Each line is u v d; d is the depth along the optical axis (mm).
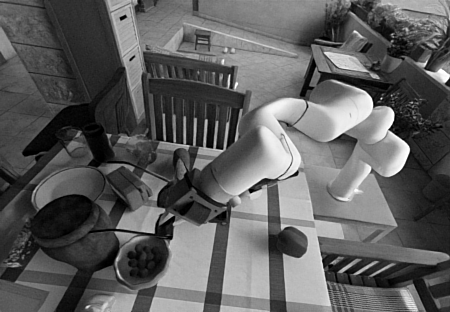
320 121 441
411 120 1692
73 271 526
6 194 644
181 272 552
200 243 610
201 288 533
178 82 1015
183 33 4613
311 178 1065
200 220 387
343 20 4550
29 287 494
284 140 380
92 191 677
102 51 1513
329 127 440
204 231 636
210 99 1045
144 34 3913
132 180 616
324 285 567
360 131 570
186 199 377
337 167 2051
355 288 884
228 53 4499
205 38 4300
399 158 669
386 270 930
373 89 2505
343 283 921
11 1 1396
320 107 429
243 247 616
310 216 711
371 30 3570
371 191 1050
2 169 660
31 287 495
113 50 1497
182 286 531
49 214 439
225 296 526
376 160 721
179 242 605
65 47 1510
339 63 2660
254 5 4939
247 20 5162
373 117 551
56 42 1551
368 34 3650
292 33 5272
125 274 517
